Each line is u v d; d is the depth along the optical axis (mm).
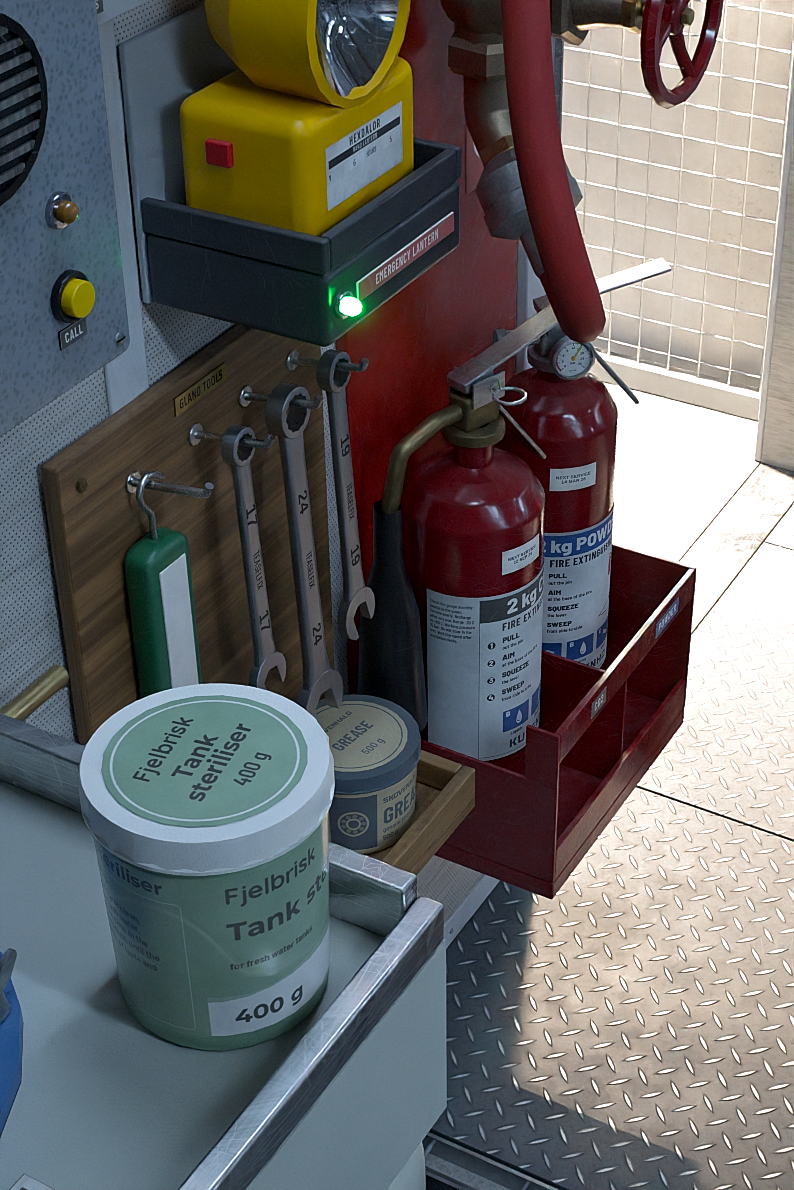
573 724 1604
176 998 718
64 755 833
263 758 703
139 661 1327
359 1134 759
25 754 845
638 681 1880
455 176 1274
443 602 1589
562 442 1642
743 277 2921
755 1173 1811
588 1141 1846
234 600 1433
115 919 717
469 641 1604
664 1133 1852
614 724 1743
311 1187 732
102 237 1072
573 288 1362
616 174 2875
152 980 718
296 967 724
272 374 1390
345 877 775
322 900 727
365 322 1501
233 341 1336
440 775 1591
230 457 1298
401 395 1588
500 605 1588
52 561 1253
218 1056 733
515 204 1441
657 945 2057
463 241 1608
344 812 1508
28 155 994
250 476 1323
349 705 1560
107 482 1250
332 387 1384
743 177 2837
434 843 1551
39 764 843
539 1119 1869
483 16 1403
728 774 2282
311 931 724
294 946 717
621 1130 1856
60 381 1076
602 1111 1875
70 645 1279
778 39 2702
